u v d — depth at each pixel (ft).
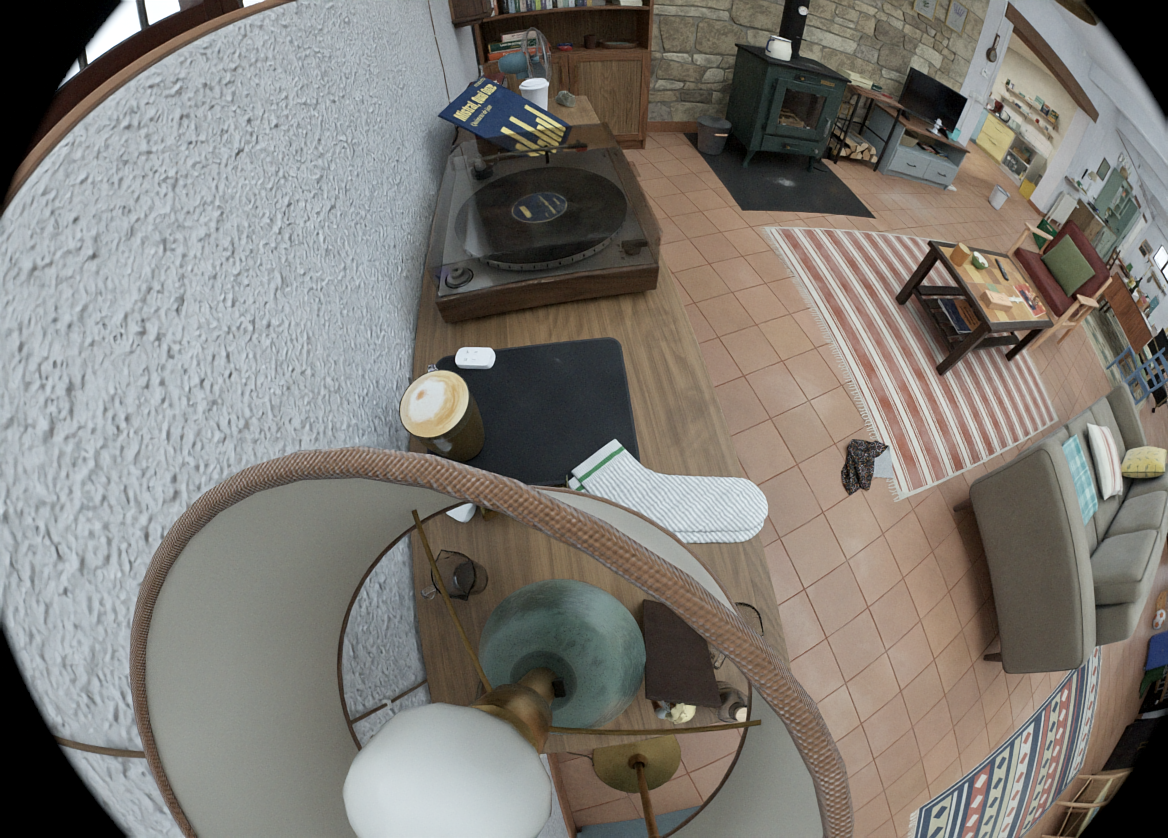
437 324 2.069
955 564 3.667
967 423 4.558
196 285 0.550
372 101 1.434
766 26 5.325
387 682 1.074
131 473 0.348
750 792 0.351
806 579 3.778
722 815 0.380
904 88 5.803
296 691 0.401
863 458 4.281
